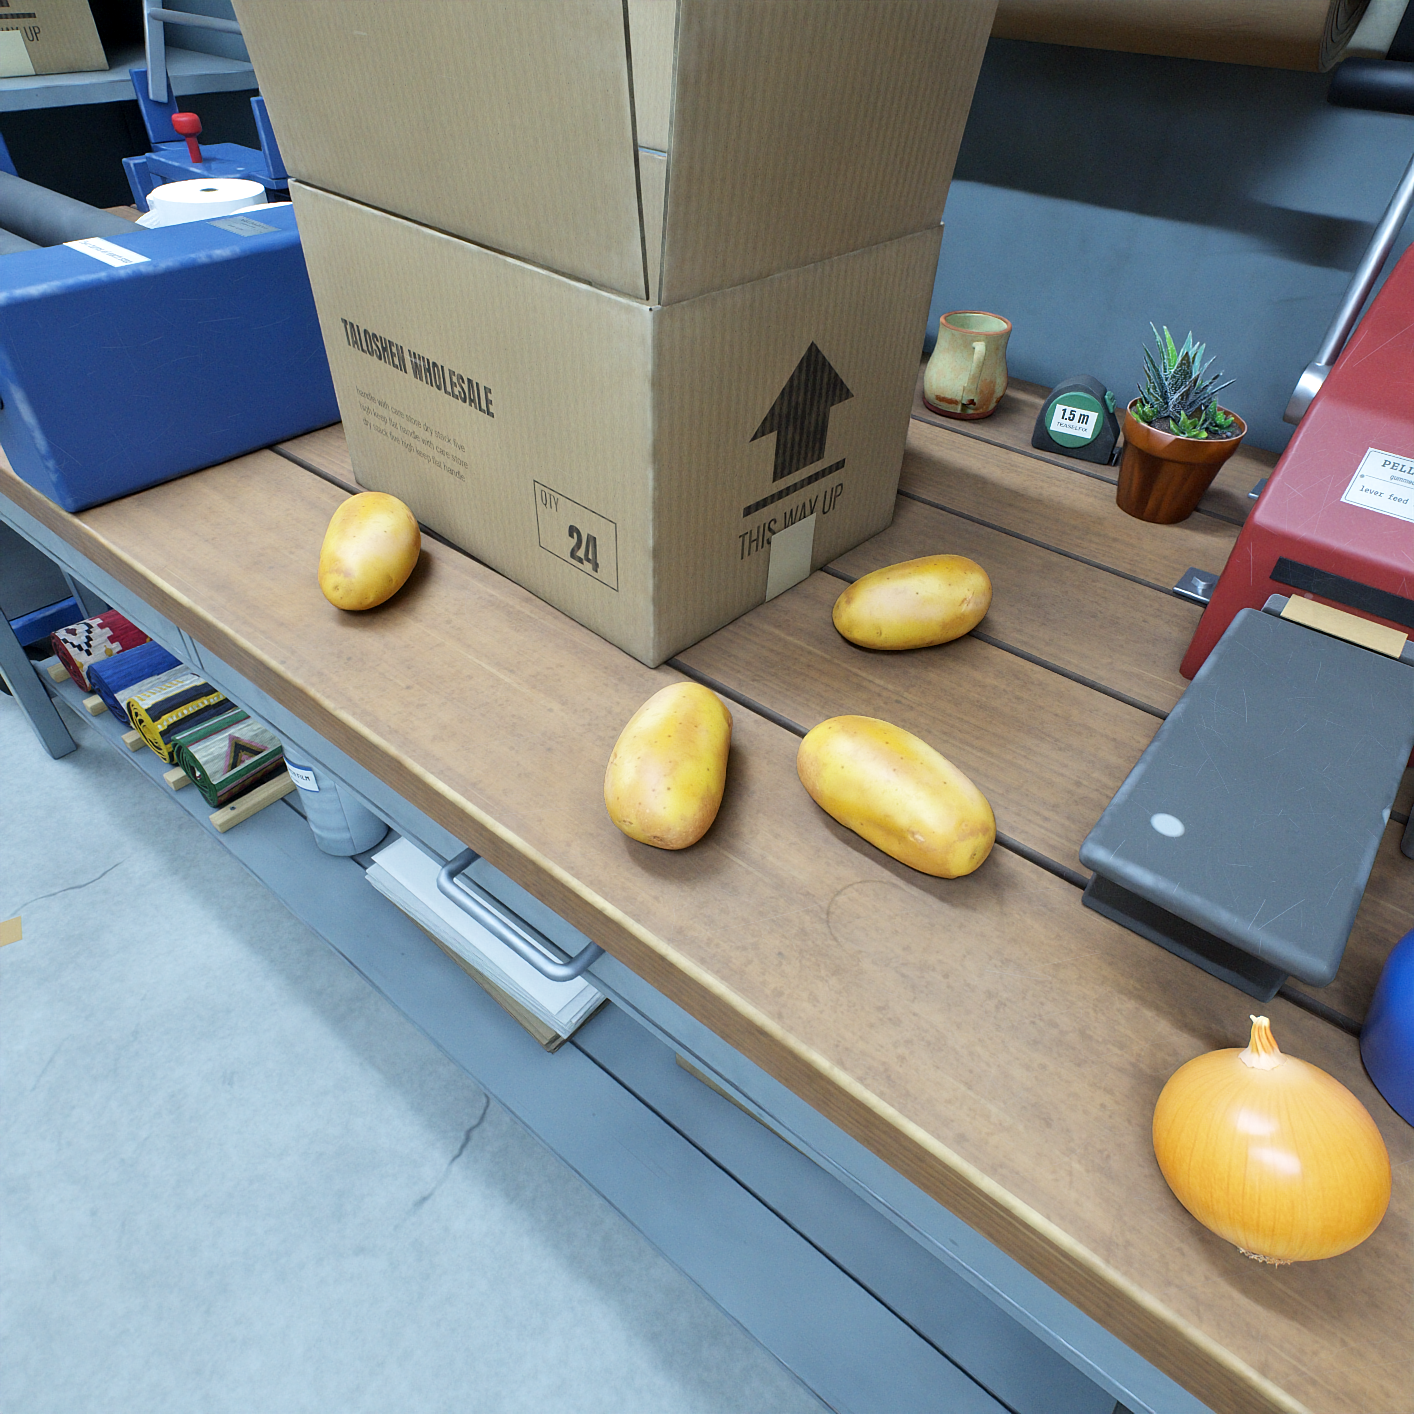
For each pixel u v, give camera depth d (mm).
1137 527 767
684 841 457
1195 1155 327
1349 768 433
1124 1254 345
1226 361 884
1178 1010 424
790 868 479
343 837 1248
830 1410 829
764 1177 974
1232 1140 319
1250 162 800
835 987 427
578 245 465
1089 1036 413
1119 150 856
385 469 726
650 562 548
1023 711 581
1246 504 805
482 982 1109
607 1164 978
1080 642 640
